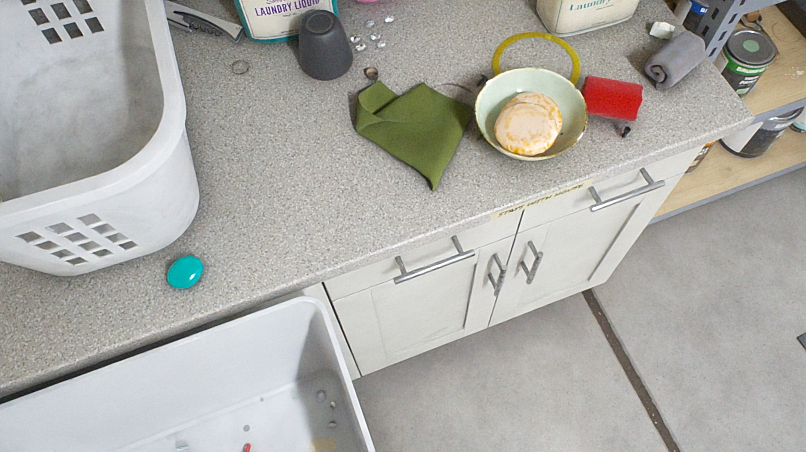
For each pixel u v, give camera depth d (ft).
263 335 2.948
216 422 3.550
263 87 3.260
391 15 3.470
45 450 3.006
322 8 3.272
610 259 4.852
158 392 3.049
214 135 3.129
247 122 3.161
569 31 3.331
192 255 2.831
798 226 6.016
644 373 5.412
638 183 3.636
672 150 3.071
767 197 6.166
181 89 2.259
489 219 2.964
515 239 3.684
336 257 2.811
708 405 5.279
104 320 2.700
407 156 2.982
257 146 3.093
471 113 3.131
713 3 3.216
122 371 2.720
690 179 5.900
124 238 2.603
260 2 3.121
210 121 3.169
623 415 5.258
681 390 5.340
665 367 5.432
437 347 5.557
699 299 5.705
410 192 2.955
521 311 5.228
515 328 5.620
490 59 3.311
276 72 3.304
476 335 5.599
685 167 3.698
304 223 2.892
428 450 5.166
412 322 4.434
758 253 5.898
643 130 3.085
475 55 3.326
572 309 5.689
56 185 3.001
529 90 3.085
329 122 3.149
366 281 3.382
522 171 2.993
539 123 2.849
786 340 5.516
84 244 2.854
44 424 2.875
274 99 3.223
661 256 5.906
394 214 2.903
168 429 3.521
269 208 2.933
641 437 5.175
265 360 3.212
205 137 3.125
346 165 3.031
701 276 5.806
